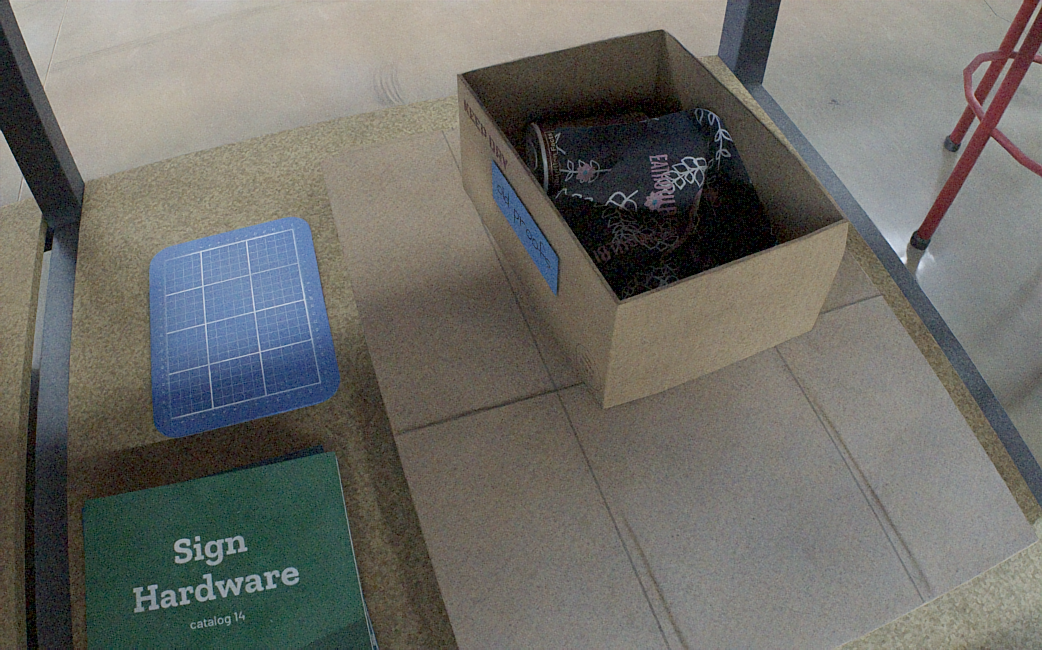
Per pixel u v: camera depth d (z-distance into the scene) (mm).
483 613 566
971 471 632
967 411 701
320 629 546
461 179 841
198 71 1370
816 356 705
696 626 559
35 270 808
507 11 1476
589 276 584
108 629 535
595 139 743
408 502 649
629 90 820
